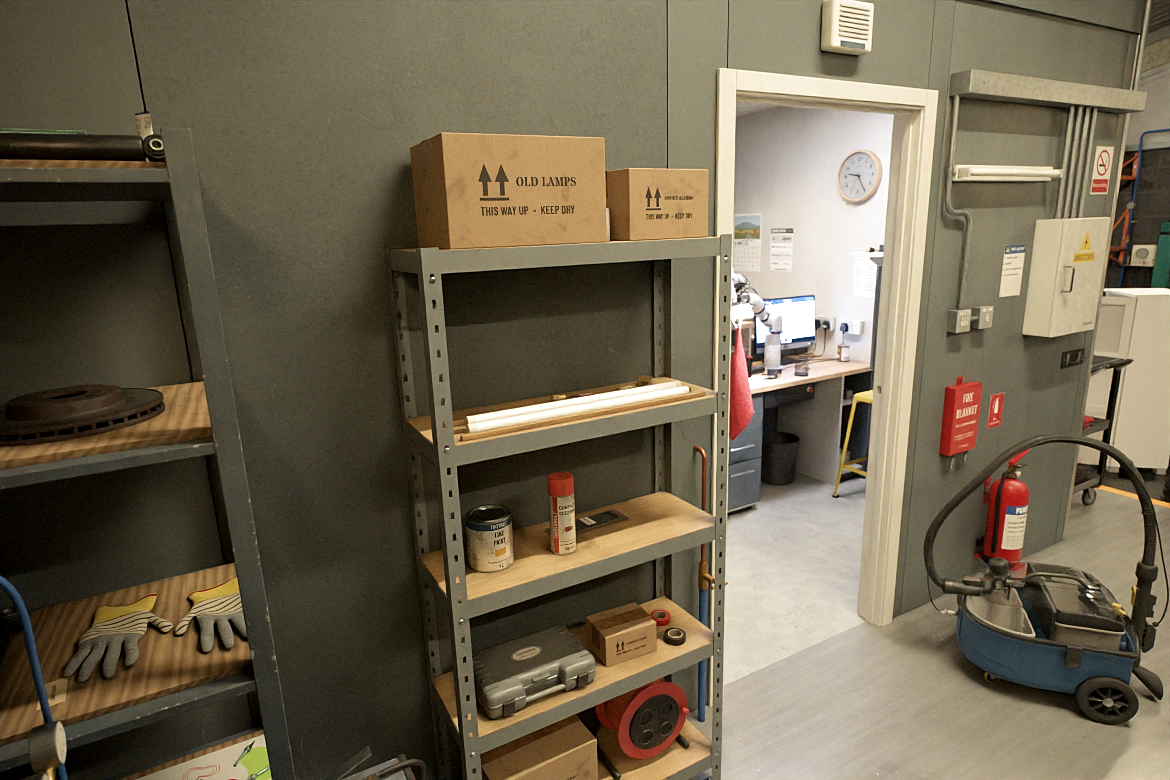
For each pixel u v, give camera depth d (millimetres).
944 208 2500
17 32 1169
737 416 3539
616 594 2081
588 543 1747
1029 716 2282
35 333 1261
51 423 985
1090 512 3803
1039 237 2809
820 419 4326
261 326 1448
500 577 1591
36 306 1254
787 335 4320
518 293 1726
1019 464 2941
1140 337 4142
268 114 1378
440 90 1535
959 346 2715
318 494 1576
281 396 1495
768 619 2888
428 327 1332
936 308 2593
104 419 1007
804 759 2133
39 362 1273
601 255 1494
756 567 3324
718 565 1863
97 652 1122
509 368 1755
